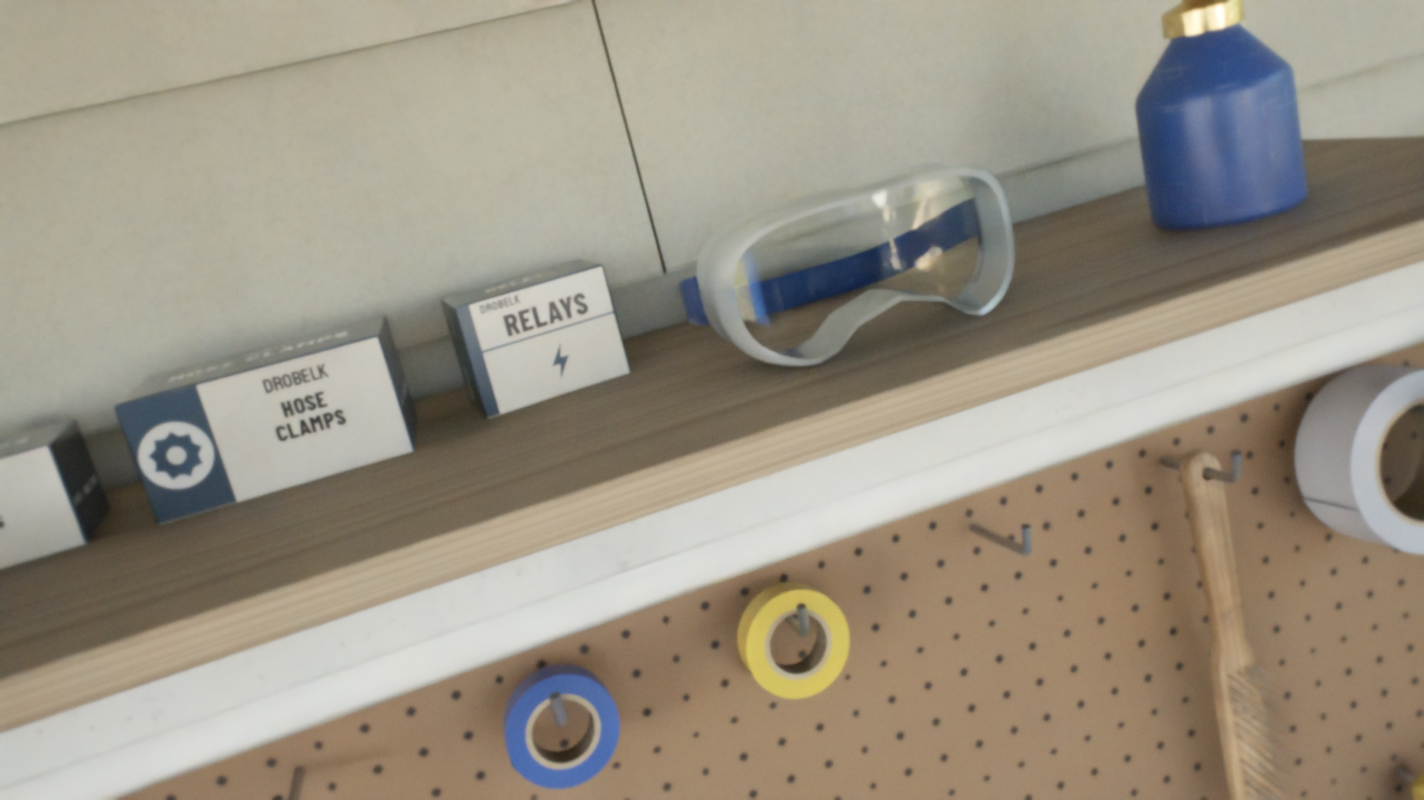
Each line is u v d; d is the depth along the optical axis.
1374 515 0.780
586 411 0.599
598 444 0.537
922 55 0.783
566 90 0.728
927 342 0.570
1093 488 0.800
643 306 0.764
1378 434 0.777
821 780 0.779
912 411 0.514
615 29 0.732
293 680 0.486
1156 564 0.822
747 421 0.516
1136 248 0.653
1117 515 0.808
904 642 0.780
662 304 0.767
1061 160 0.828
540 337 0.636
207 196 0.684
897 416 0.512
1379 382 0.787
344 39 0.683
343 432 0.594
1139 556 0.818
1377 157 0.729
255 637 0.455
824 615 0.709
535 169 0.728
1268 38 0.846
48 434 0.596
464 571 0.472
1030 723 0.815
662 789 0.750
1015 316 0.577
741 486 0.525
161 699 0.474
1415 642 0.892
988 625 0.795
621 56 0.734
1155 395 0.597
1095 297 0.576
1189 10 0.644
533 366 0.636
